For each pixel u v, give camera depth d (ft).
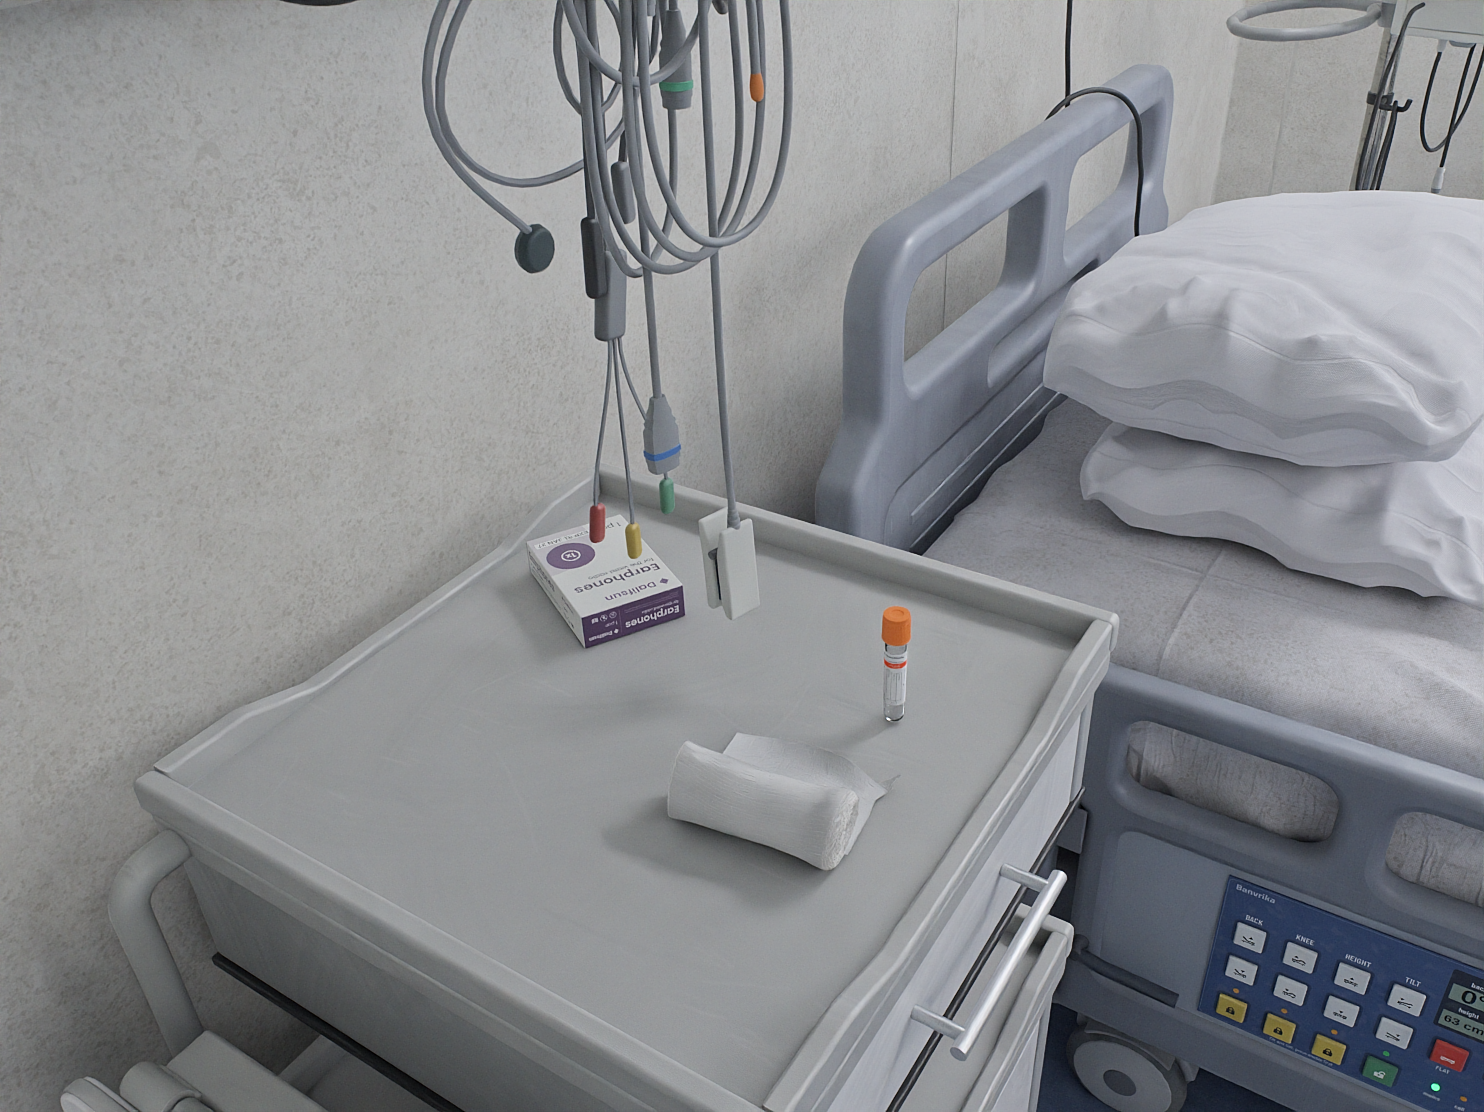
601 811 2.371
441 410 3.186
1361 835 3.501
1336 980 3.787
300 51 2.572
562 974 2.060
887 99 4.730
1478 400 3.569
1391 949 3.644
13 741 2.444
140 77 2.307
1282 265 3.933
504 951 2.105
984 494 4.630
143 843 2.767
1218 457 4.048
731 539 2.499
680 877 2.225
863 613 2.867
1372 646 3.734
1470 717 3.463
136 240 2.383
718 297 2.259
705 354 4.144
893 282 3.806
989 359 4.854
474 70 2.978
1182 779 3.980
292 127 2.603
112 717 2.616
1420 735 3.488
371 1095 2.998
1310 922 3.756
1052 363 4.021
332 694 2.701
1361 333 3.674
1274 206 4.631
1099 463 4.242
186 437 2.587
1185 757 3.934
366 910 2.107
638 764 2.475
